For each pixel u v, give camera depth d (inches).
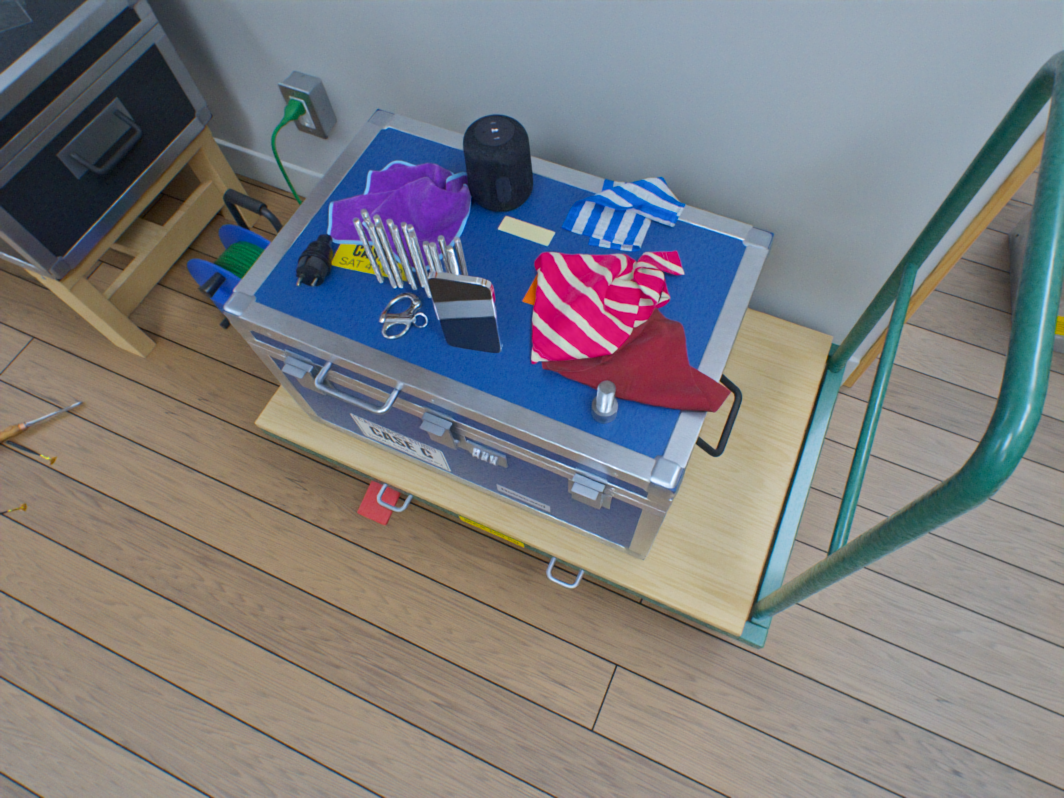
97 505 52.95
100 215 48.51
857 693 46.15
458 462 40.60
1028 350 19.15
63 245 46.75
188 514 52.51
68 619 49.15
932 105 33.84
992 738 44.82
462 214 36.28
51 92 42.31
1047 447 53.83
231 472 53.99
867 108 35.37
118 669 47.59
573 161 47.63
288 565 50.63
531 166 35.72
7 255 47.20
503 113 46.48
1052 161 22.42
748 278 34.74
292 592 49.75
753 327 50.02
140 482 53.74
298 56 50.17
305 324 33.93
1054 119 23.47
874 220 41.25
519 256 35.67
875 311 41.98
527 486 38.82
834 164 39.07
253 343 37.04
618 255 34.47
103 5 43.25
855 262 44.75
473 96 46.29
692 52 36.78
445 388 32.20
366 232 36.35
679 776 44.13
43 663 47.85
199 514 52.49
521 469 36.49
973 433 54.46
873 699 45.97
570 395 31.99
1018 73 30.96
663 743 44.99
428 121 50.34
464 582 49.86
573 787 43.95
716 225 36.30
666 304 34.18
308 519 52.18
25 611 49.46
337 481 53.51
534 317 33.45
